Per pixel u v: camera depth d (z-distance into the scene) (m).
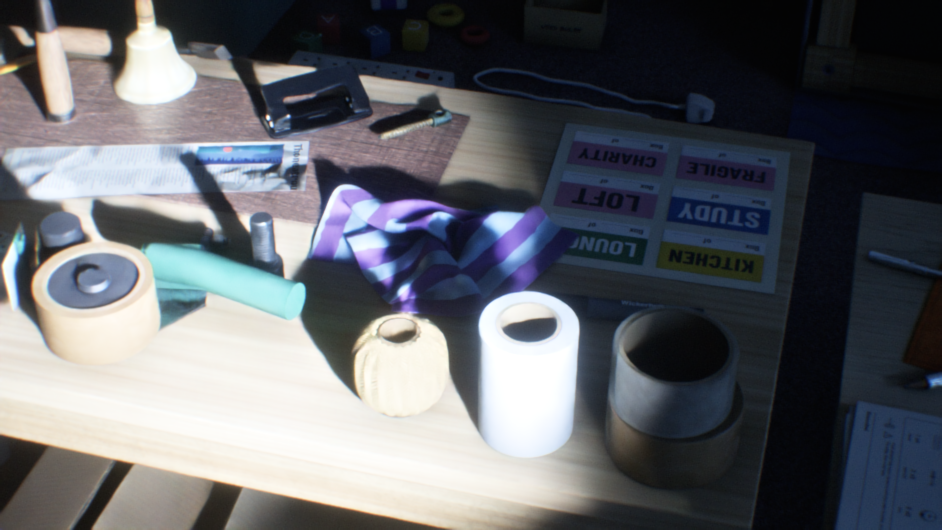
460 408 1.191
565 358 1.103
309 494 1.232
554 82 2.903
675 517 1.111
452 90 1.541
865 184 2.660
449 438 1.166
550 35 2.996
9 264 1.251
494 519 1.194
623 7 3.129
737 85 2.904
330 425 1.176
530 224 1.340
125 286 1.223
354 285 1.305
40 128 1.482
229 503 1.733
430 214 1.323
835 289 2.440
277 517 1.665
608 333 1.260
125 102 1.518
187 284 1.271
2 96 1.527
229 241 1.340
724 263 1.329
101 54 1.578
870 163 2.703
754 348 1.246
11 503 1.731
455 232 1.339
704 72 2.938
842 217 2.586
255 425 1.175
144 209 1.387
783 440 2.180
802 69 2.850
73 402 1.207
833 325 2.372
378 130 1.481
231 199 1.394
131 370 1.222
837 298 2.422
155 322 1.243
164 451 1.247
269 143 1.462
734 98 2.869
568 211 1.386
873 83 2.827
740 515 1.107
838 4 2.750
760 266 1.326
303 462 1.211
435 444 1.161
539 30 2.994
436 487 1.189
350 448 1.158
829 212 2.597
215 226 1.368
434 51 2.991
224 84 1.543
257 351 1.240
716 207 1.391
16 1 3.145
